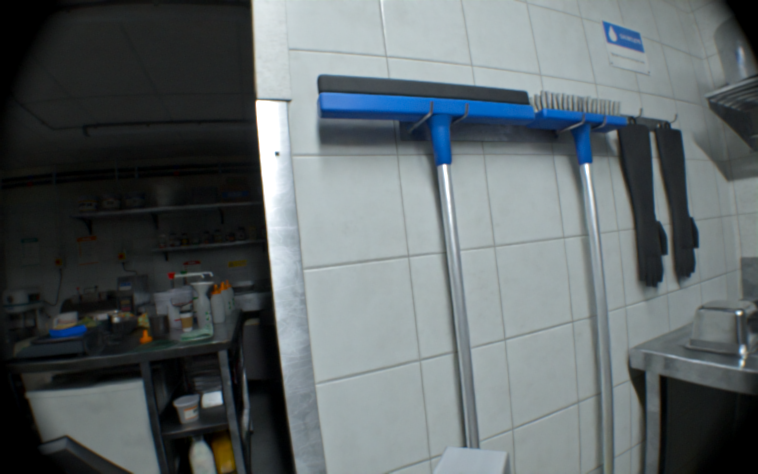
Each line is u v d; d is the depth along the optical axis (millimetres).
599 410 830
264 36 603
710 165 1096
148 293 3566
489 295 735
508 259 758
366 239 650
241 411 2331
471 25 769
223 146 3765
